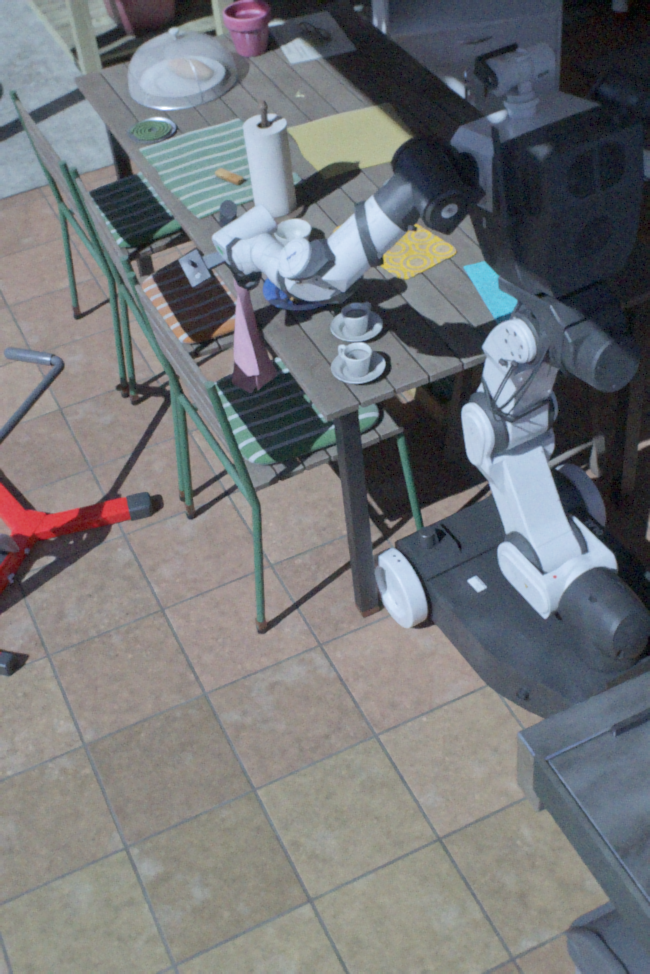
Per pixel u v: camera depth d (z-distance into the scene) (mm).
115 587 3441
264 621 3252
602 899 2694
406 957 2642
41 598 3436
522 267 2382
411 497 3300
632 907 1796
